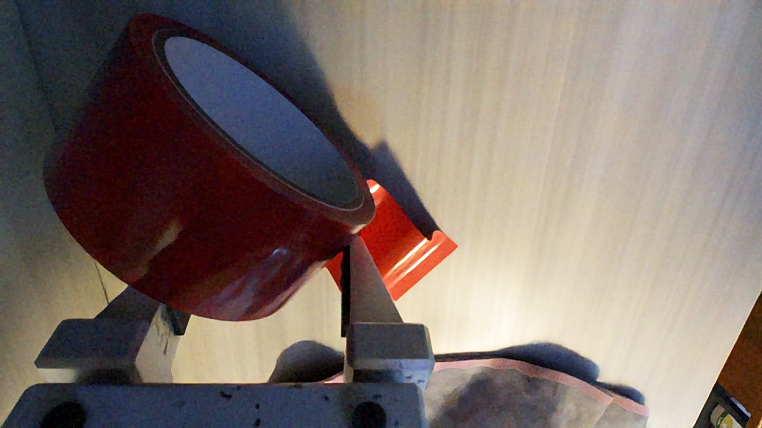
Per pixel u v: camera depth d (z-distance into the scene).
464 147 0.159
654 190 0.169
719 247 0.182
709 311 0.197
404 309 0.191
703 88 0.153
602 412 0.205
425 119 0.154
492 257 0.181
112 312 0.092
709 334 0.203
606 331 0.200
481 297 0.190
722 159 0.164
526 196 0.169
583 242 0.179
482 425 0.200
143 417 0.069
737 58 0.148
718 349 0.207
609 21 0.142
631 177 0.167
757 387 0.551
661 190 0.169
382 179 0.164
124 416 0.068
